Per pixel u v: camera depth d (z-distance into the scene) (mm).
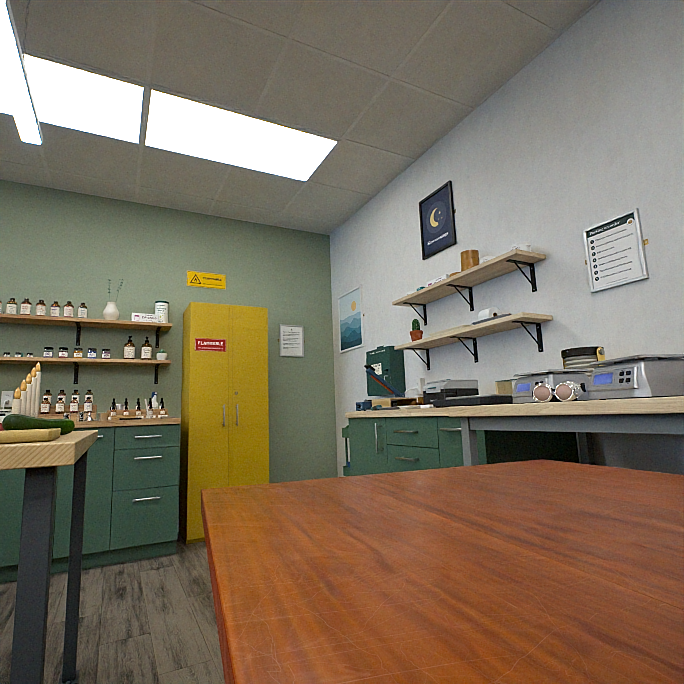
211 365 3431
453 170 2928
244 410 3494
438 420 2079
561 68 2228
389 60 2363
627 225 1895
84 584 2454
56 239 3466
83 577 2566
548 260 2251
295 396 4176
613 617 248
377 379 2868
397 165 3374
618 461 1900
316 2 2015
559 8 2091
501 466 903
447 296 2931
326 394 4328
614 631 233
